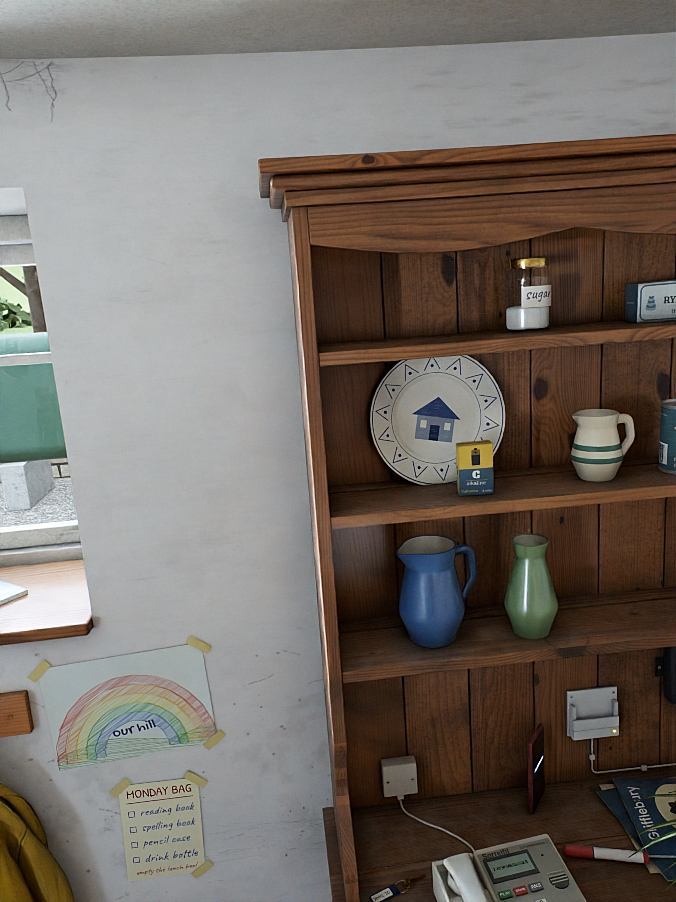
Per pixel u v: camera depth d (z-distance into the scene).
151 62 1.099
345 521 1.066
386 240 0.980
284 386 1.226
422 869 1.228
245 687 1.341
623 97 1.183
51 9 0.912
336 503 1.131
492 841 1.278
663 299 1.124
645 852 1.209
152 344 1.188
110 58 1.092
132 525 1.251
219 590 1.294
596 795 1.374
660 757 1.427
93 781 1.349
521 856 1.163
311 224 0.965
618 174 0.986
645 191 1.003
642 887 1.170
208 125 1.125
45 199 1.124
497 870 1.142
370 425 1.187
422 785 1.384
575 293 1.207
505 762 1.393
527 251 1.184
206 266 1.170
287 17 0.981
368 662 1.144
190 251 1.163
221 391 1.217
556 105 1.174
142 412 1.210
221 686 1.335
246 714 1.353
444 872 1.159
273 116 1.132
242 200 1.154
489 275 1.185
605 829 1.291
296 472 1.262
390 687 1.332
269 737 1.369
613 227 1.009
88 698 1.309
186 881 1.416
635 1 1.024
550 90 1.168
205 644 1.310
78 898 1.398
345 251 1.152
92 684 1.304
